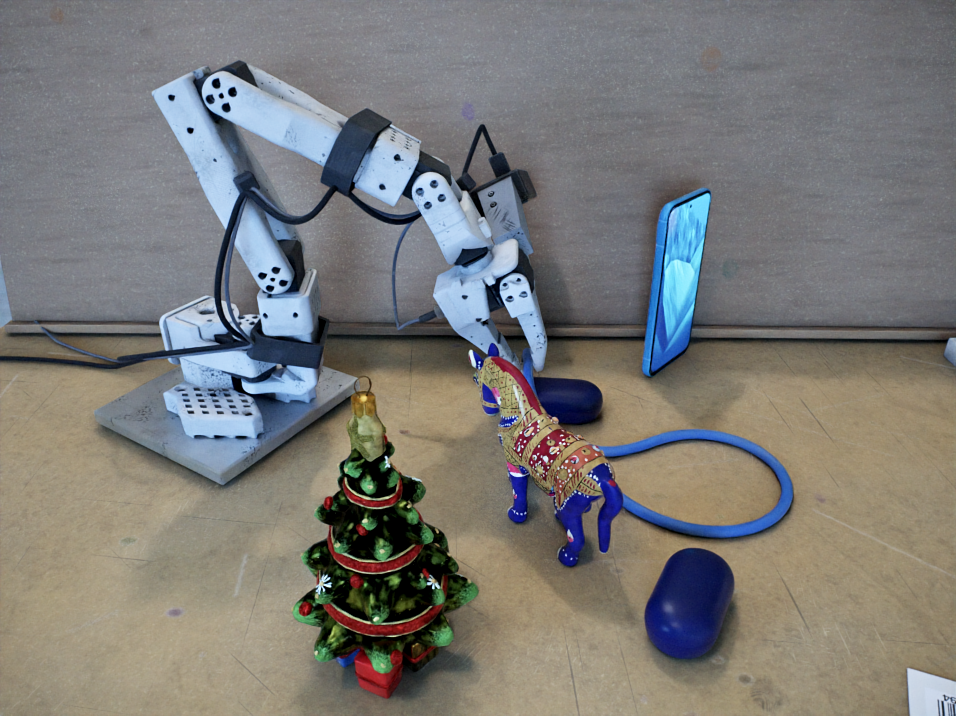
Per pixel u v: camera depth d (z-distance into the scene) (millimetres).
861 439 536
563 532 457
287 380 533
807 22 596
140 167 658
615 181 643
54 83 639
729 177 637
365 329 682
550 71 617
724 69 610
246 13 614
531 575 426
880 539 445
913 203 636
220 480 493
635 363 640
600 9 601
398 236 667
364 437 310
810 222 646
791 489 478
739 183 638
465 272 504
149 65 630
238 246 461
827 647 377
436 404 587
